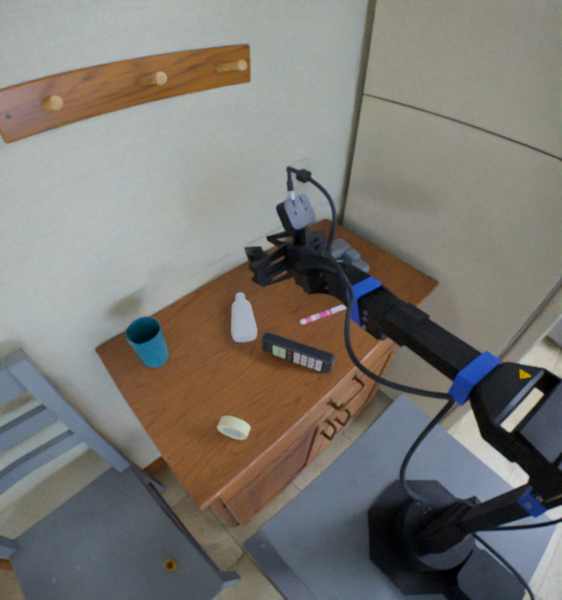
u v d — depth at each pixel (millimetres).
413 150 803
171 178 614
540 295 726
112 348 694
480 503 381
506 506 293
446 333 346
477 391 278
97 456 910
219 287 839
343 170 1014
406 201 898
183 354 690
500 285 800
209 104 579
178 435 563
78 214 520
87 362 703
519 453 230
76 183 489
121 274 651
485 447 1281
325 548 507
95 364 724
